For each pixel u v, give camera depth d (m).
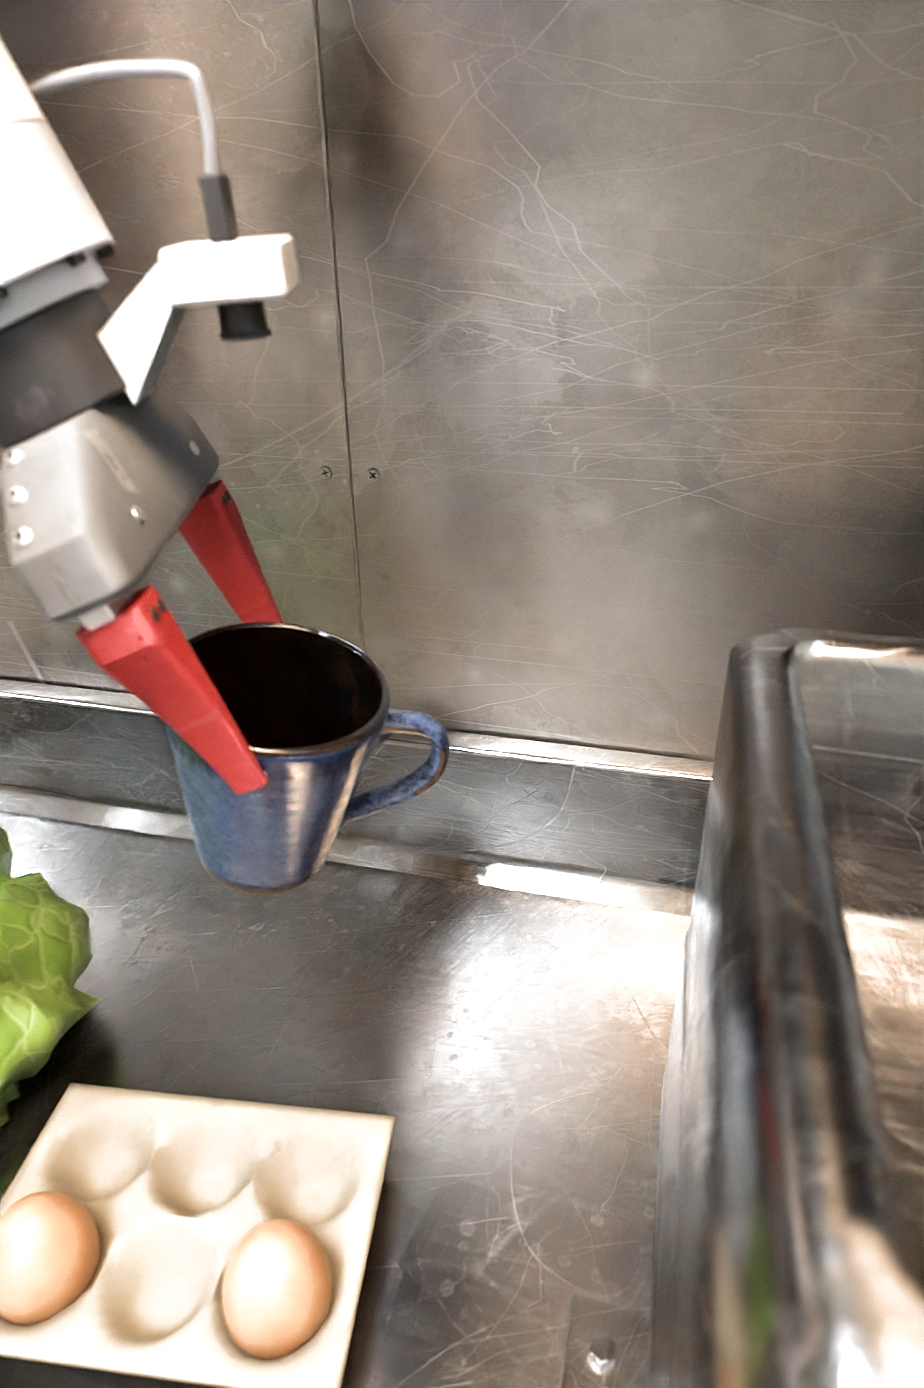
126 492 0.272
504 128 0.420
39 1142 0.411
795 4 0.373
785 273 0.419
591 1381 0.340
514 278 0.450
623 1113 0.446
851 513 0.463
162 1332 0.357
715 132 0.400
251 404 0.516
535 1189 0.412
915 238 0.401
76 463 0.256
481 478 0.504
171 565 0.583
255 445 0.527
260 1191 0.391
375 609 0.561
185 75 0.245
